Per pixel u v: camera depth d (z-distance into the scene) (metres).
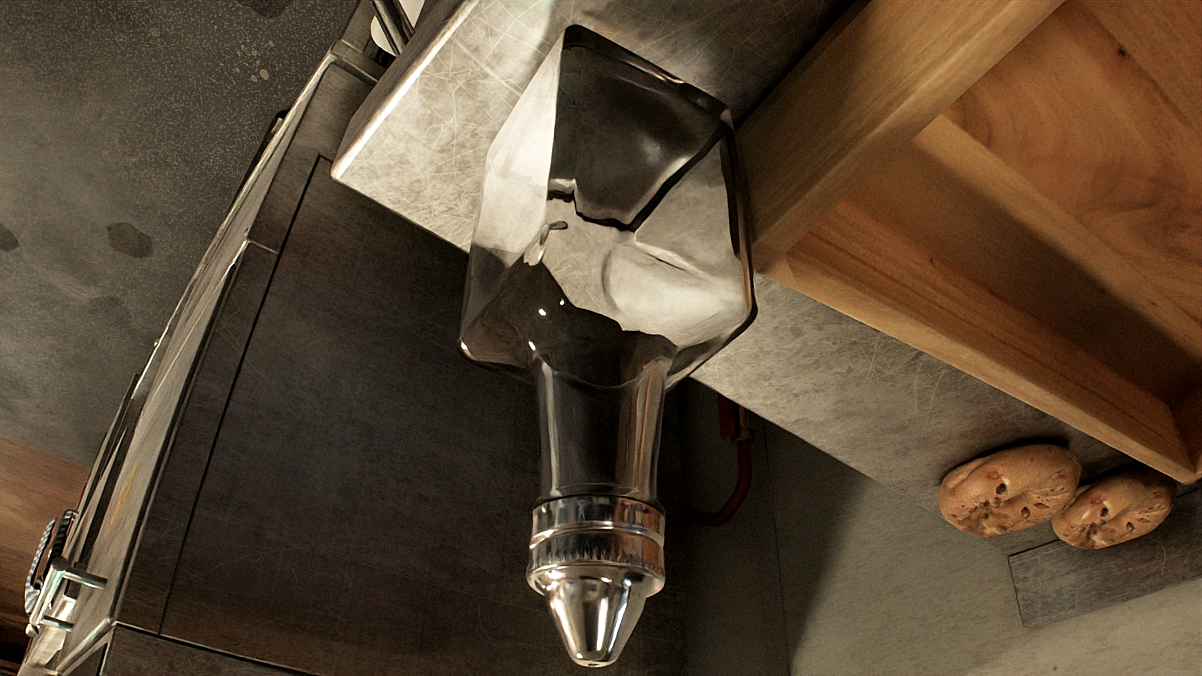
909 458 0.402
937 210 0.234
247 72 1.207
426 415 0.643
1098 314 0.275
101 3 1.075
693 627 0.784
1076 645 0.481
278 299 0.590
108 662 0.388
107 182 1.410
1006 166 0.217
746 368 0.332
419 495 0.602
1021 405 0.355
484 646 0.577
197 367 0.530
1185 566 0.432
